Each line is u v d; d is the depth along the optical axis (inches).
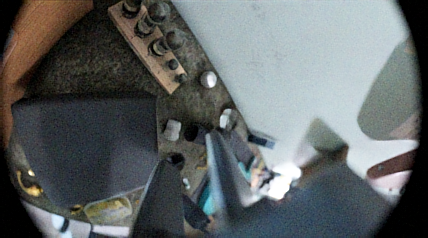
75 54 4.20
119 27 5.57
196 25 9.82
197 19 9.13
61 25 2.32
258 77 11.54
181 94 11.34
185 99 11.80
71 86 4.40
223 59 12.18
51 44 2.40
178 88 10.96
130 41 6.27
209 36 10.33
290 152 24.90
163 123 10.41
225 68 13.31
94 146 4.08
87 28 4.31
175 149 11.92
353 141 8.24
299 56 6.94
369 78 3.53
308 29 5.00
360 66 3.75
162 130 10.44
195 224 9.56
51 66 3.00
